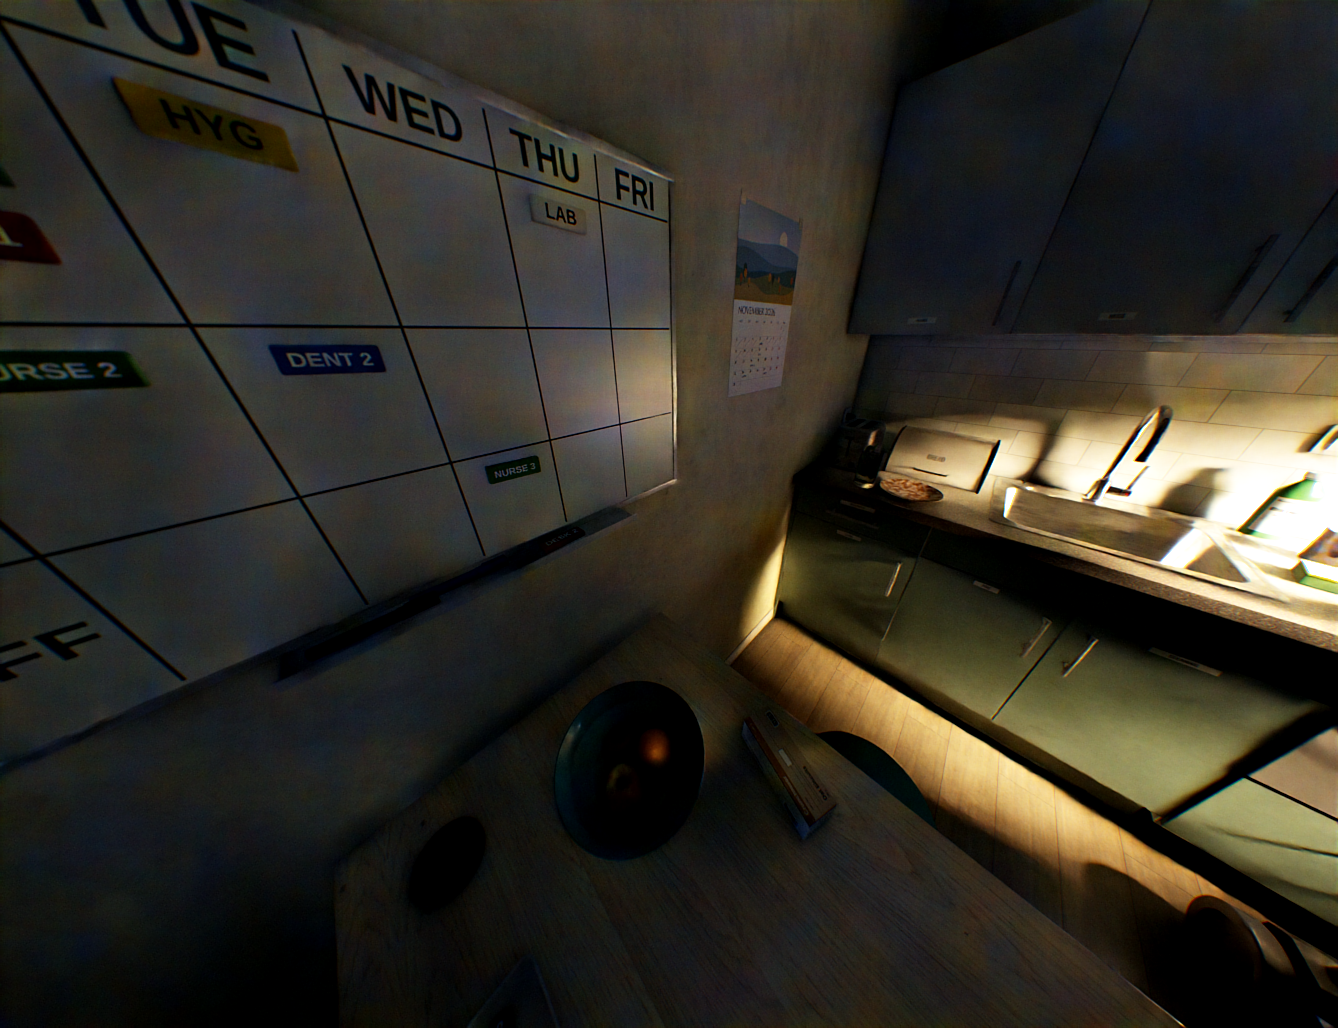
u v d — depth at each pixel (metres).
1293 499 0.911
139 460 0.278
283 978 0.518
